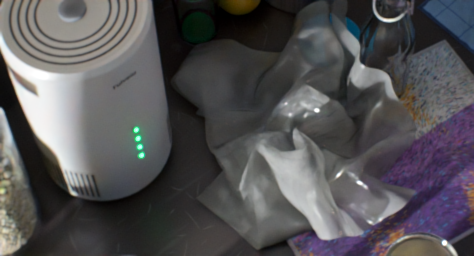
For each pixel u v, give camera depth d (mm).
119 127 890
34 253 965
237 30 1130
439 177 1029
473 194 1019
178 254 972
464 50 1126
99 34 828
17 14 838
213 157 1036
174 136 1048
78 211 994
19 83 844
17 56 813
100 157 918
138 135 920
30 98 851
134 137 919
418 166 1036
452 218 1003
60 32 828
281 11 1147
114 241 977
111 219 990
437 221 1001
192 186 1015
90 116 857
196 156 1035
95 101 840
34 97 843
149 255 970
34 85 823
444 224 999
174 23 1132
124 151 926
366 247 982
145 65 861
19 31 827
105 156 919
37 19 835
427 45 1128
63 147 906
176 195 1009
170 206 1002
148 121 924
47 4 845
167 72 1094
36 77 809
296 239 984
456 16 1152
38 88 824
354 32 1117
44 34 826
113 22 836
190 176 1022
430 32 1138
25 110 899
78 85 814
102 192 977
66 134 882
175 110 1066
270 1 1144
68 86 814
